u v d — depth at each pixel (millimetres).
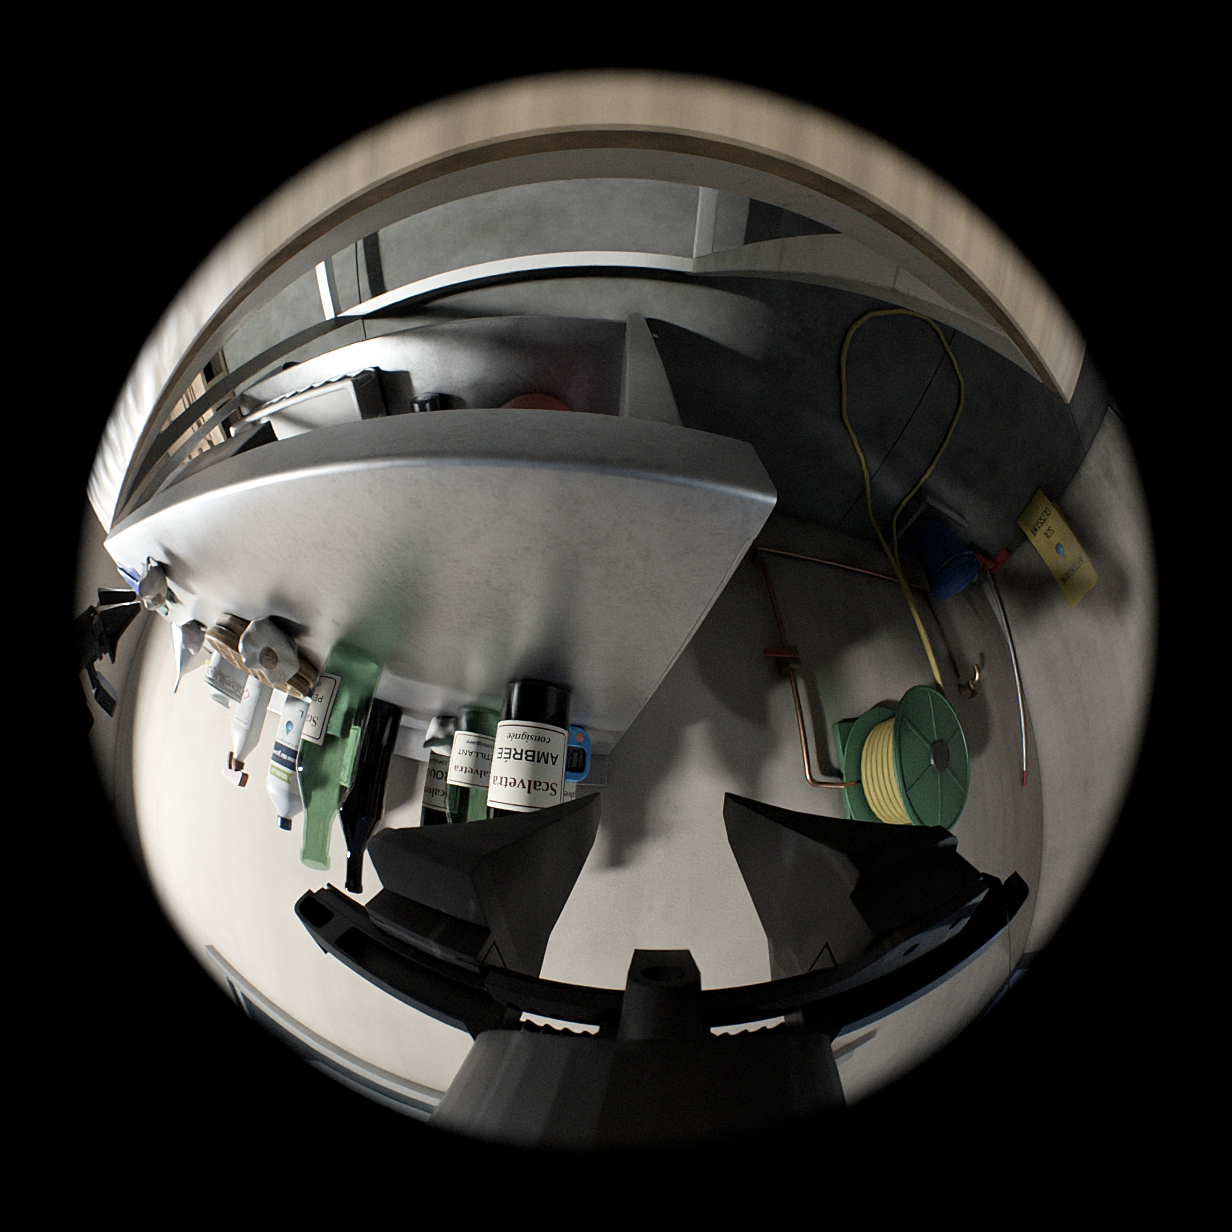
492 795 206
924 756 456
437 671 255
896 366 556
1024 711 792
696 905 450
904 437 751
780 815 70
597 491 105
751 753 636
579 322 464
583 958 372
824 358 620
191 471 124
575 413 115
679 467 101
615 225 390
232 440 152
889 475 898
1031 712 776
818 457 909
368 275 374
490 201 291
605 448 101
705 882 478
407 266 397
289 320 364
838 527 1160
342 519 110
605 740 458
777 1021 255
